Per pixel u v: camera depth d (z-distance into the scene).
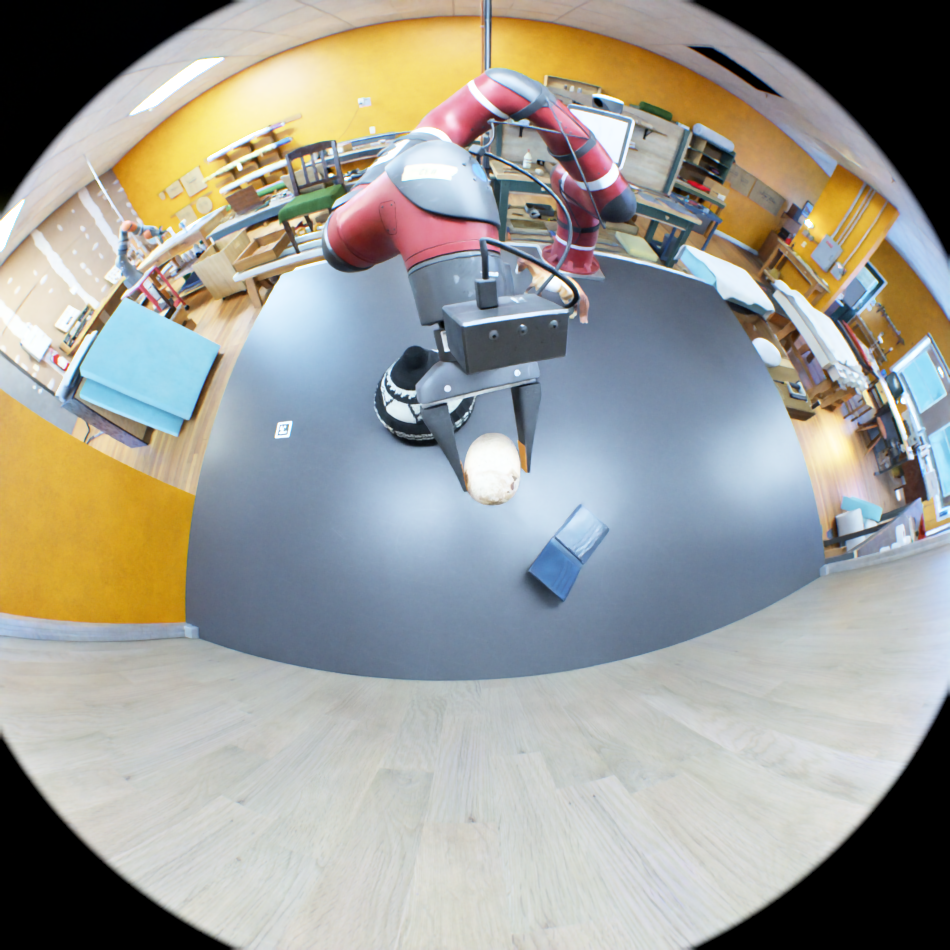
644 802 0.098
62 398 0.768
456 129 0.265
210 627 0.468
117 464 0.600
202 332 2.092
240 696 0.266
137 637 0.295
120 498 0.612
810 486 0.549
